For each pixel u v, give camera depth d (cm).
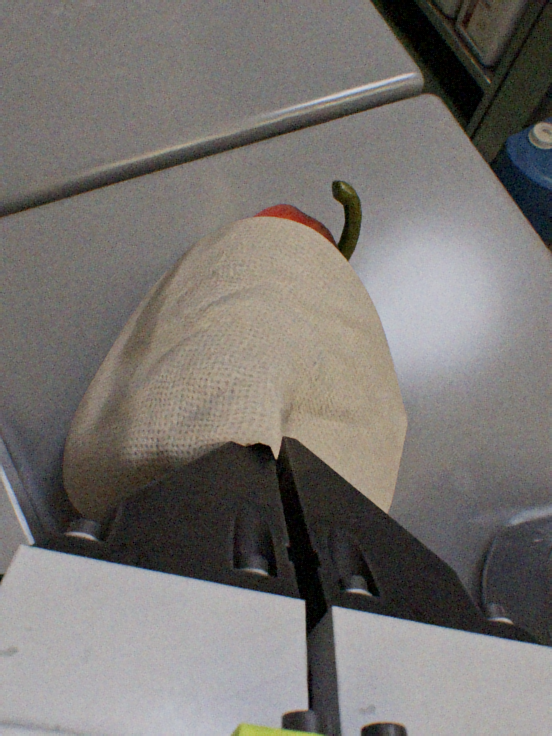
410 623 7.6
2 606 6.0
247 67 31.7
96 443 16.0
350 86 31.6
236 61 31.8
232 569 7.8
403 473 23.0
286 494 11.7
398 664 7.1
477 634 7.9
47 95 30.0
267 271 17.4
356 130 30.2
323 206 28.1
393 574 9.0
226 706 6.0
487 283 26.8
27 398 23.3
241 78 31.3
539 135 112.9
